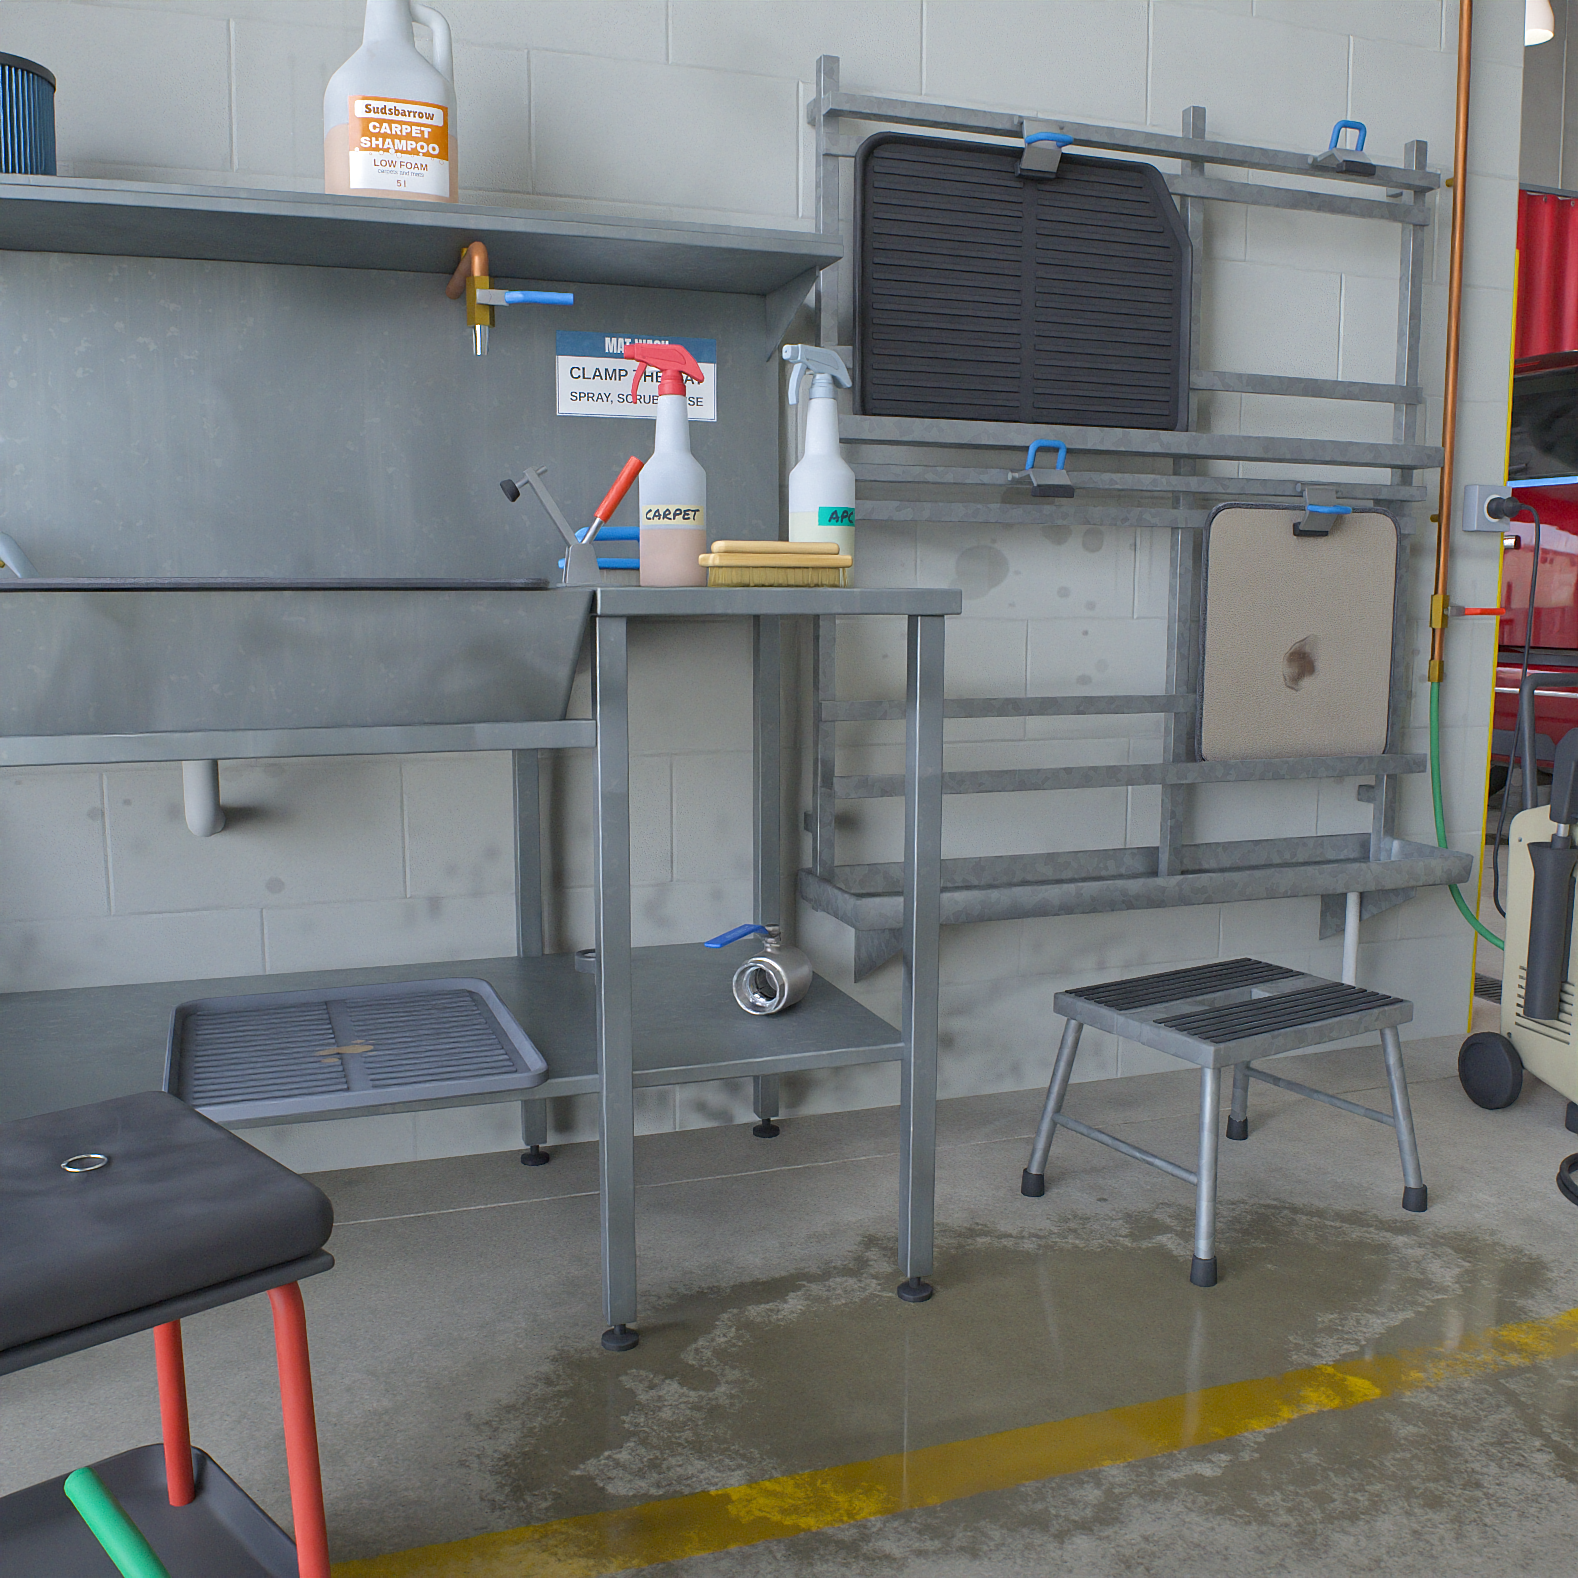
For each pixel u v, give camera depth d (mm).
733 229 1907
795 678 2327
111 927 2042
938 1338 1701
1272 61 2460
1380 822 2656
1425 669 2734
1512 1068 2395
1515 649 4858
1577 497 4513
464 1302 1782
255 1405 1544
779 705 2250
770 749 2255
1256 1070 2272
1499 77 2618
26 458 1908
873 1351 1671
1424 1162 2226
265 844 2096
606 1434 1500
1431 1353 1656
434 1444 1478
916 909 1721
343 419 2033
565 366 2122
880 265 2181
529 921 2167
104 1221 948
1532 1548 1303
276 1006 1875
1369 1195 2104
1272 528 2464
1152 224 2320
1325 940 2740
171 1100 1181
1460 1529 1334
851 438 2147
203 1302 953
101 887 2031
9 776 1974
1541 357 4924
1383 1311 1757
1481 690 2786
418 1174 2178
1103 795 2539
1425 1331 1707
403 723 1510
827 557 1626
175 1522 1215
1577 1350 1656
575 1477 1424
